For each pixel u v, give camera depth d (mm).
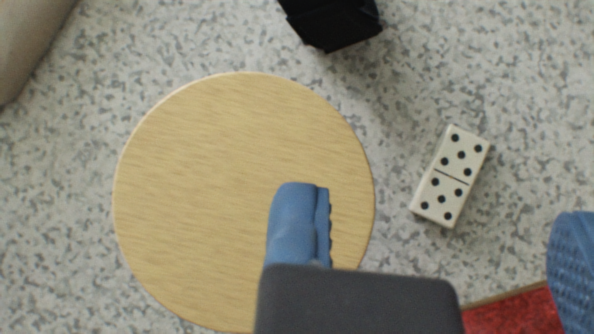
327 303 142
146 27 468
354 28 396
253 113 408
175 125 406
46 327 470
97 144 468
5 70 449
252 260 410
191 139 407
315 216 228
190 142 407
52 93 466
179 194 407
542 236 483
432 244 480
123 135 469
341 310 141
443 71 477
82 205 469
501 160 481
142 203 406
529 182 482
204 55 470
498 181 481
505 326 1238
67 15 462
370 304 143
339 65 474
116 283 471
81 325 471
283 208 232
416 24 476
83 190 469
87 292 470
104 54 467
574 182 483
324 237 220
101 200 469
